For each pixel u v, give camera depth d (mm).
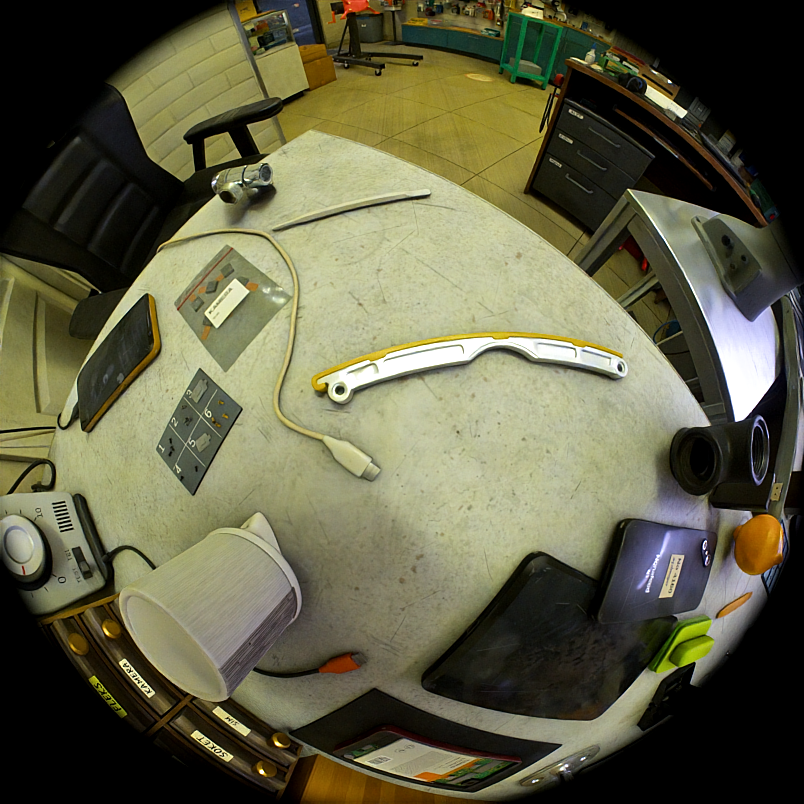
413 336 169
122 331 177
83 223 300
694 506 132
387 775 90
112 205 365
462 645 122
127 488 159
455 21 1305
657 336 916
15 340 231
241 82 527
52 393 324
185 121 515
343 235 187
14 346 225
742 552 89
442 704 117
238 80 509
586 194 840
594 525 140
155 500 156
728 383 198
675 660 78
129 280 494
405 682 124
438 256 179
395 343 169
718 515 125
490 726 107
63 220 239
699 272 230
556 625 120
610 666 103
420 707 118
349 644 133
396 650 131
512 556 141
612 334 163
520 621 123
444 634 132
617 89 336
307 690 124
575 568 135
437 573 141
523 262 176
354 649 132
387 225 187
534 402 157
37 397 273
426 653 130
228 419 163
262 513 153
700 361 244
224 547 112
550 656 113
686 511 132
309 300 178
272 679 126
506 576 138
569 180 846
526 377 161
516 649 118
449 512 148
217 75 432
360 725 112
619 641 108
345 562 145
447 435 157
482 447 154
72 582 94
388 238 184
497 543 143
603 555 135
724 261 215
